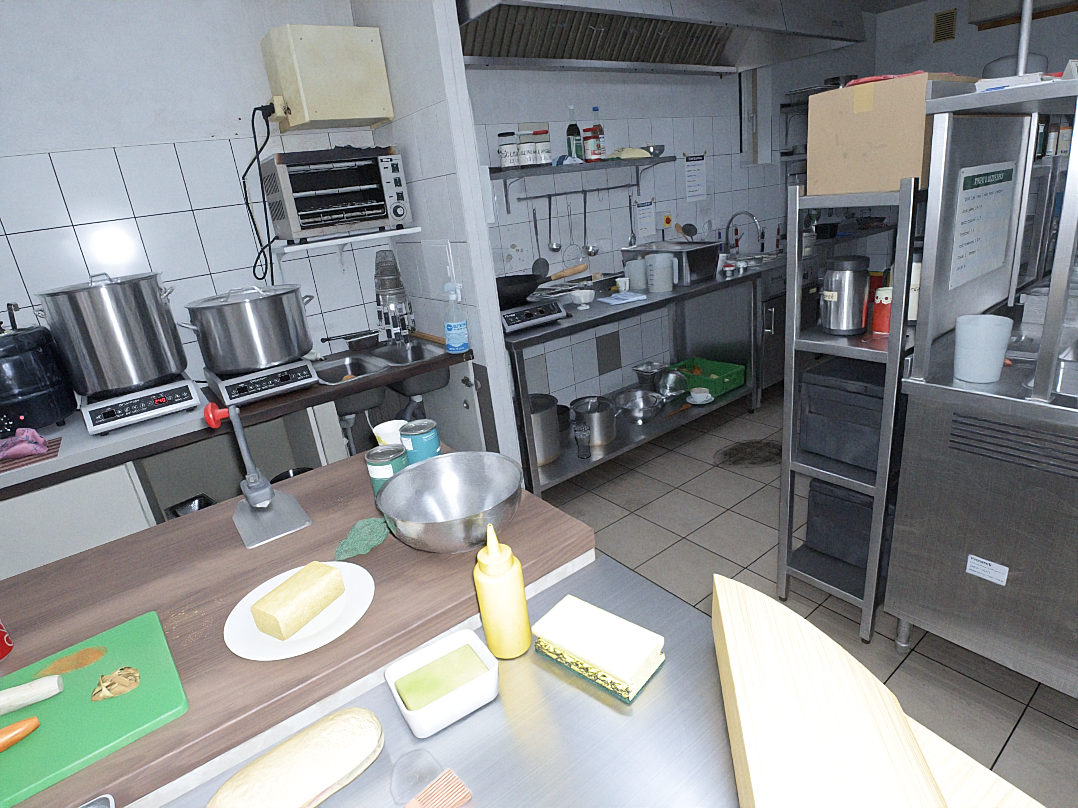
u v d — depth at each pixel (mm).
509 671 742
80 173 1995
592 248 3441
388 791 601
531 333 2498
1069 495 1264
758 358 3561
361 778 619
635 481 2985
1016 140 1570
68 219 2003
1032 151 1631
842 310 1652
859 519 1875
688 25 3268
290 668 732
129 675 719
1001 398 1301
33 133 1897
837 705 507
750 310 3402
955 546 1504
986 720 1502
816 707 506
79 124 1967
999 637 1473
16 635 849
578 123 3225
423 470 1047
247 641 769
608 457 2909
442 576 883
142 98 2059
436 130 2155
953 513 1485
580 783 587
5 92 1830
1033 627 1399
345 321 2683
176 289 2252
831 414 1784
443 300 2517
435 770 620
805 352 3814
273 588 877
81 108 1960
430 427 1193
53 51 1880
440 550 878
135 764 614
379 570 916
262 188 2257
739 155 4100
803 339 1688
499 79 2889
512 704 692
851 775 444
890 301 1619
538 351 3391
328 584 825
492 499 1038
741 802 517
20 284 1959
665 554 2379
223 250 2323
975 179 1432
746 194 4235
